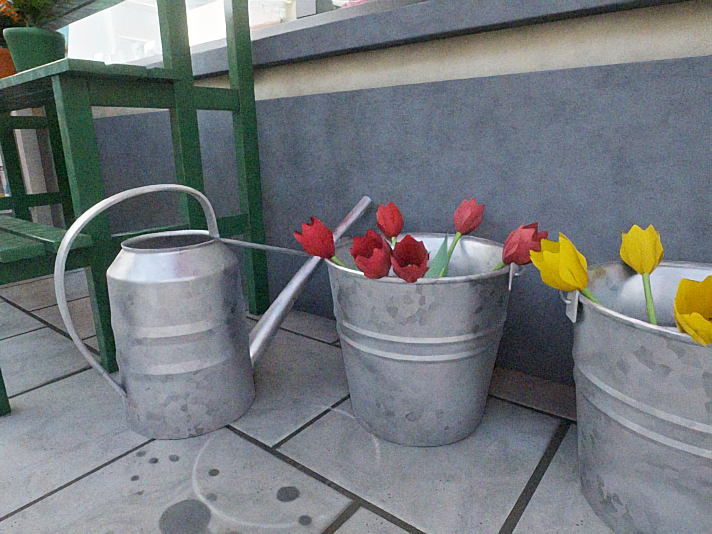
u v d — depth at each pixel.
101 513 0.523
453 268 0.769
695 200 0.609
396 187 0.891
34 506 0.534
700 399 0.374
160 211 1.439
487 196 0.784
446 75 0.802
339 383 0.798
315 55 0.920
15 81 0.812
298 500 0.538
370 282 0.555
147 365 0.627
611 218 0.676
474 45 0.761
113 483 0.570
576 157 0.686
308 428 0.675
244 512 0.521
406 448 0.626
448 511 0.518
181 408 0.643
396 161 0.878
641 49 0.624
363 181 0.936
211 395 0.658
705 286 0.355
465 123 0.779
